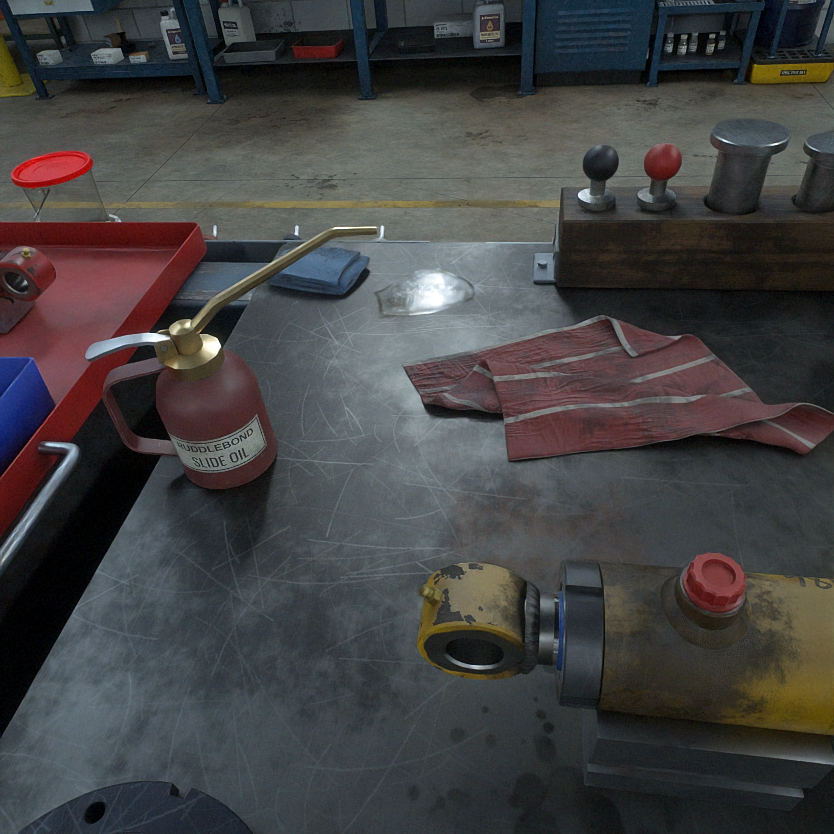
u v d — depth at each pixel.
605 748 0.331
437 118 3.883
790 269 0.677
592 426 0.558
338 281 0.749
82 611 0.475
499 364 0.617
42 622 0.683
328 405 0.616
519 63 4.521
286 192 3.297
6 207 3.404
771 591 0.314
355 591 0.471
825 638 0.296
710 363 0.618
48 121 4.345
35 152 3.950
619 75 4.046
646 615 0.309
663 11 3.737
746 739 0.318
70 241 0.891
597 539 0.488
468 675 0.356
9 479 0.545
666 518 0.497
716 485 0.516
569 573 0.330
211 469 0.532
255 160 3.621
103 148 3.917
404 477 0.545
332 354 0.672
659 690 0.305
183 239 0.863
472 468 0.547
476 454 0.558
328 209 3.128
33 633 0.671
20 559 0.716
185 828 0.356
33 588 0.688
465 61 4.640
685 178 3.097
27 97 4.762
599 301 0.706
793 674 0.294
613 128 3.588
